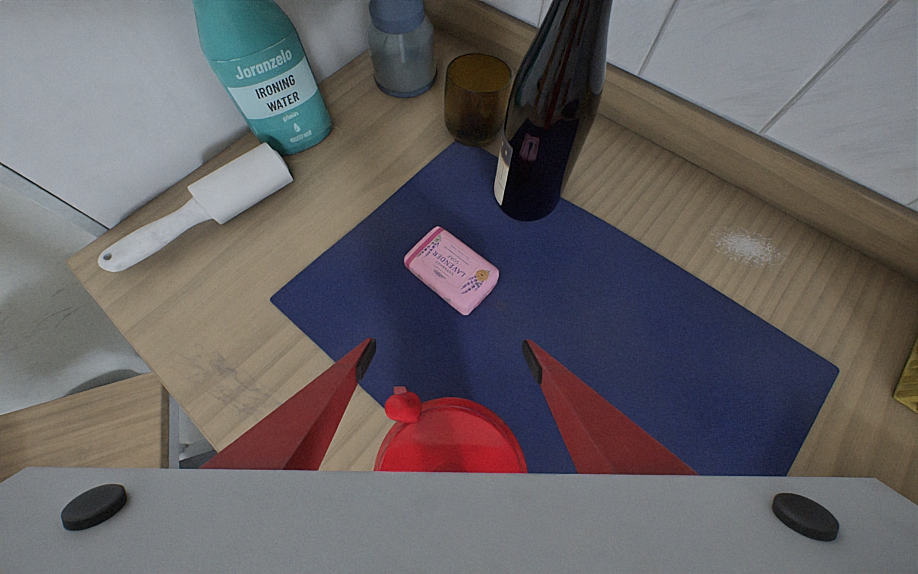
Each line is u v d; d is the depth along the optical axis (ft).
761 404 1.128
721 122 1.354
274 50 1.214
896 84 1.015
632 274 1.314
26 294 2.599
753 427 1.102
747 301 1.276
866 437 1.095
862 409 1.127
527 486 0.169
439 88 1.737
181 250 1.403
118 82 1.198
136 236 1.290
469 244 1.377
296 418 0.344
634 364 1.185
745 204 1.439
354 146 1.600
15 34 0.976
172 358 1.233
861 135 1.139
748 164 1.381
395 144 1.600
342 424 1.138
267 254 1.389
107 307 1.313
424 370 1.190
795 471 1.062
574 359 1.195
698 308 1.258
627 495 0.164
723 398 1.137
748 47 1.170
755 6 1.092
